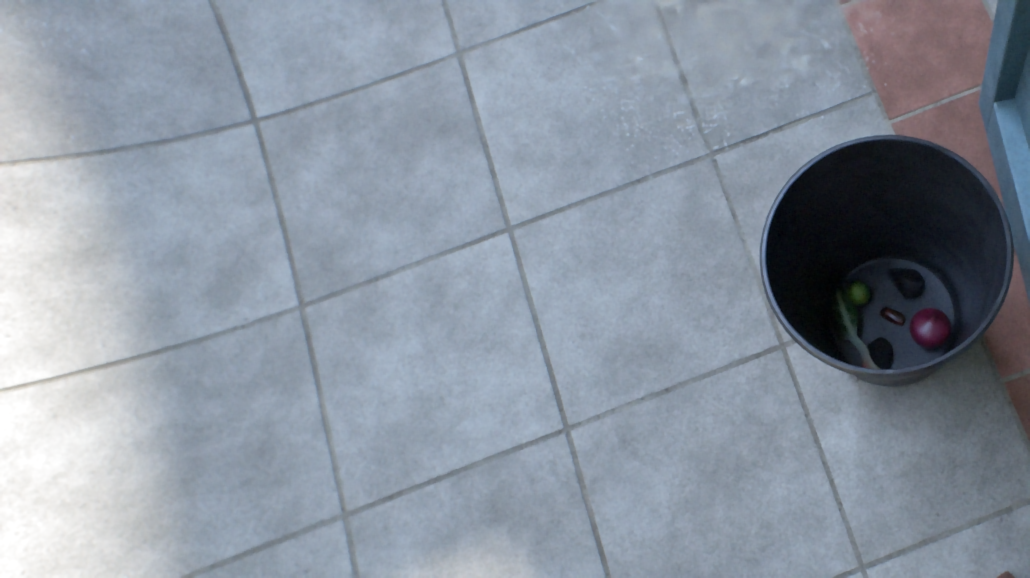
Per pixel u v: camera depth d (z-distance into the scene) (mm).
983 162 1020
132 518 977
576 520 943
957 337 951
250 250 1053
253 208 1067
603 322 1000
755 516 931
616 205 1037
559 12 1113
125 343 1030
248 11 1138
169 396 1010
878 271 987
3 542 980
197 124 1100
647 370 981
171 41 1130
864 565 912
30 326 1040
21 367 1028
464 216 1047
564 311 1006
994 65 885
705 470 947
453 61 1104
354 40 1121
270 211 1065
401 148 1076
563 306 1008
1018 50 827
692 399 969
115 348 1029
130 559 966
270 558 955
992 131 970
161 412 1006
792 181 706
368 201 1060
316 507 966
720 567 919
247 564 955
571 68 1090
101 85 1116
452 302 1019
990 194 692
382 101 1095
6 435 1009
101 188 1082
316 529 961
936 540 913
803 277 845
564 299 1010
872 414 951
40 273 1056
